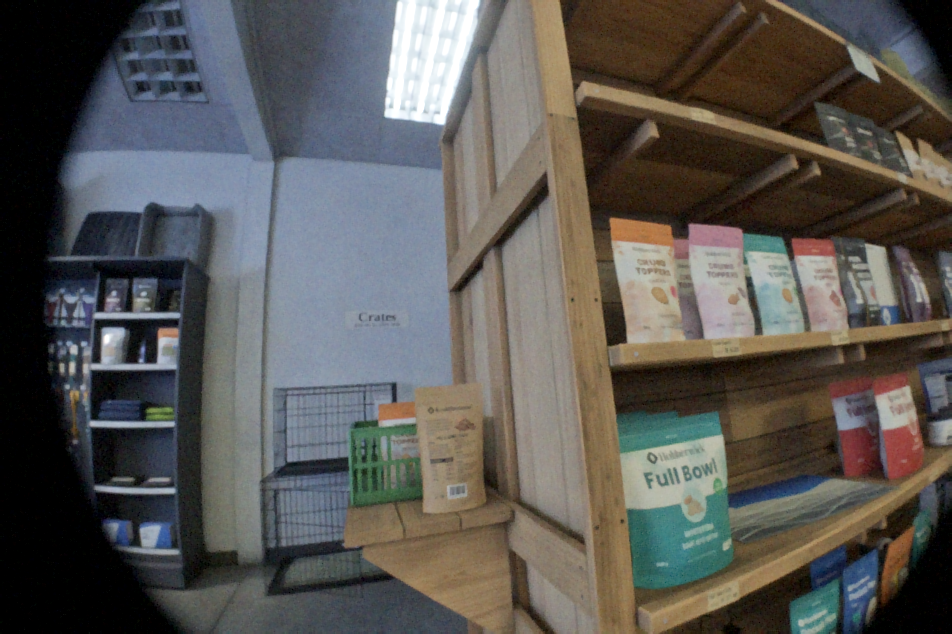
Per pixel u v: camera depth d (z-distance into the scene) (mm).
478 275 1212
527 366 852
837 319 840
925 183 1232
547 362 761
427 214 3681
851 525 675
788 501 858
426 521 758
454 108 1362
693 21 1062
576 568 569
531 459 833
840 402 1006
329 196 3407
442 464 831
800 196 1139
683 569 577
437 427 855
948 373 1264
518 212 824
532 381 827
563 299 612
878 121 1543
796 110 1418
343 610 1986
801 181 954
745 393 1163
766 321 784
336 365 3131
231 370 2857
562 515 701
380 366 3245
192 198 3006
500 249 1013
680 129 785
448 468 829
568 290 609
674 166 929
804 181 953
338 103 2938
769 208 1216
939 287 1834
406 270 3496
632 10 1023
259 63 2486
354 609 1999
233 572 2424
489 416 1107
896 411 897
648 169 934
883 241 1589
